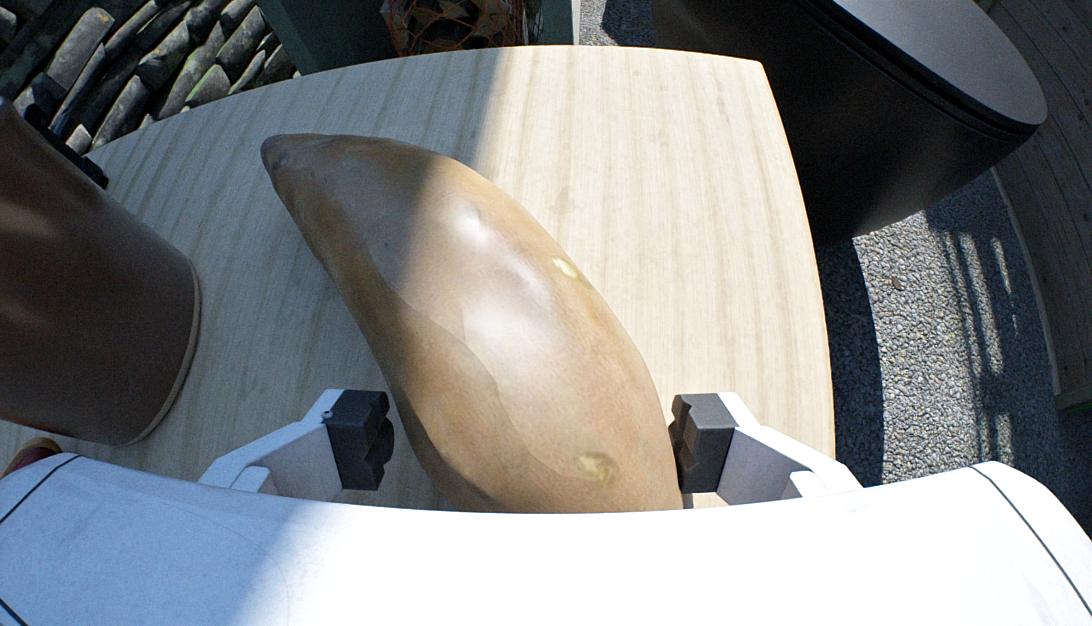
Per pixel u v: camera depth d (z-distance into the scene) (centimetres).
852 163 52.5
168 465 13.8
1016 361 78.8
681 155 15.5
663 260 14.2
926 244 92.6
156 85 77.7
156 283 12.9
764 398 12.5
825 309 90.7
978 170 41.0
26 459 11.4
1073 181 58.3
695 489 9.3
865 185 54.8
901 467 77.4
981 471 5.2
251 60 108.0
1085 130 47.4
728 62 17.1
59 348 8.8
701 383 12.9
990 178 97.0
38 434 15.3
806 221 14.2
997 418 75.7
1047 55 52.4
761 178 14.9
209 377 14.8
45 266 7.8
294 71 131.6
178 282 14.3
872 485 77.5
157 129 21.3
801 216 14.2
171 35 75.3
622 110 16.5
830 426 12.0
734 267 13.9
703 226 14.5
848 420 82.6
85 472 5.0
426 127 17.2
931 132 38.0
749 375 12.8
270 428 13.8
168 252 14.3
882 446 79.6
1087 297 58.9
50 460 5.0
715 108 16.1
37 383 8.3
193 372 14.9
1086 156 50.1
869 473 78.4
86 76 56.4
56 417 9.6
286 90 19.7
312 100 19.0
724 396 9.8
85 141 61.3
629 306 13.8
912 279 90.2
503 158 16.2
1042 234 76.6
